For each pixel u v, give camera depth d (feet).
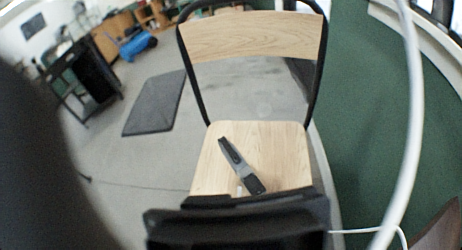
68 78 5.513
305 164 1.317
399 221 0.618
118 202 2.738
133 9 9.429
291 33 1.027
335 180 2.045
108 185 3.040
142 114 4.403
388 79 0.883
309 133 3.110
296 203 0.222
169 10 10.086
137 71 6.575
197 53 1.280
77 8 4.699
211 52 1.276
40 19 4.199
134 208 2.637
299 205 0.217
